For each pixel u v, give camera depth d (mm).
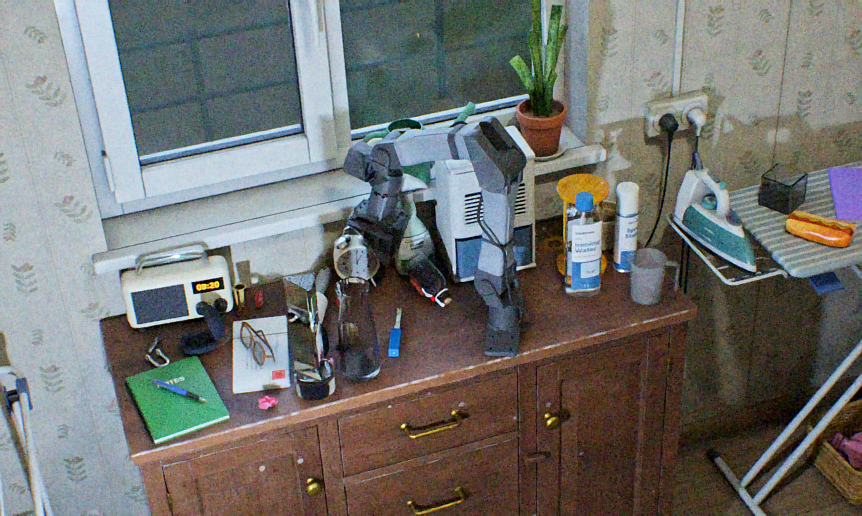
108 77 2648
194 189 2871
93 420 2951
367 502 2744
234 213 2838
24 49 2459
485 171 2482
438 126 3003
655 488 3033
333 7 2759
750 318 3497
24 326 2766
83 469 3012
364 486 2717
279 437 2572
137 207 2847
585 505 2983
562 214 3074
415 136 2575
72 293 2764
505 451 2804
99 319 2819
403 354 2666
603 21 2857
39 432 2918
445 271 2902
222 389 2599
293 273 2927
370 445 2664
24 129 2540
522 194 2770
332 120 2873
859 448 3486
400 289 2853
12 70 2472
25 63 2473
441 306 2795
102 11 2574
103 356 2871
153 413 2530
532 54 2839
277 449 2586
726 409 3654
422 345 2687
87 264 2740
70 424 2935
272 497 2649
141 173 2789
